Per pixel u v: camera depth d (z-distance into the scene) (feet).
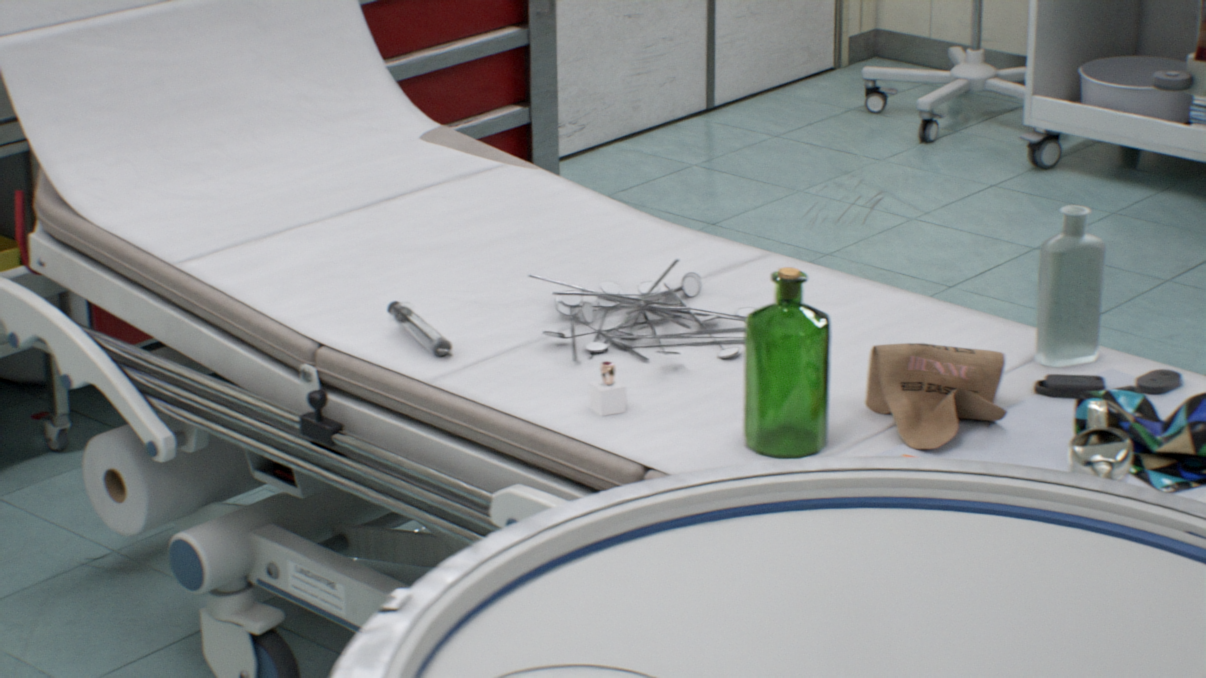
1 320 10.982
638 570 4.839
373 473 9.234
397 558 10.398
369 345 9.445
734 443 8.544
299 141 11.266
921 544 4.936
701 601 4.714
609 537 4.944
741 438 8.584
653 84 18.822
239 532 10.428
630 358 9.292
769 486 5.080
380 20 14.049
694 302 9.851
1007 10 19.917
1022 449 8.473
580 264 10.287
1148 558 4.871
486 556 4.756
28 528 12.444
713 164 18.098
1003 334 9.494
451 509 8.959
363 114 11.575
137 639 11.331
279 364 9.692
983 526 5.011
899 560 4.870
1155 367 9.164
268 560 10.394
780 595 4.735
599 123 18.456
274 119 11.297
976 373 8.692
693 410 8.816
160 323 10.118
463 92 14.698
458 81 14.644
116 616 11.545
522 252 10.392
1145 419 8.534
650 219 10.809
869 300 9.853
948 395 8.557
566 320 9.676
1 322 10.987
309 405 9.363
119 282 10.261
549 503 8.456
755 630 4.603
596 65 18.273
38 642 11.319
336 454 9.378
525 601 4.721
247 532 10.448
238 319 9.739
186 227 10.369
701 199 17.330
